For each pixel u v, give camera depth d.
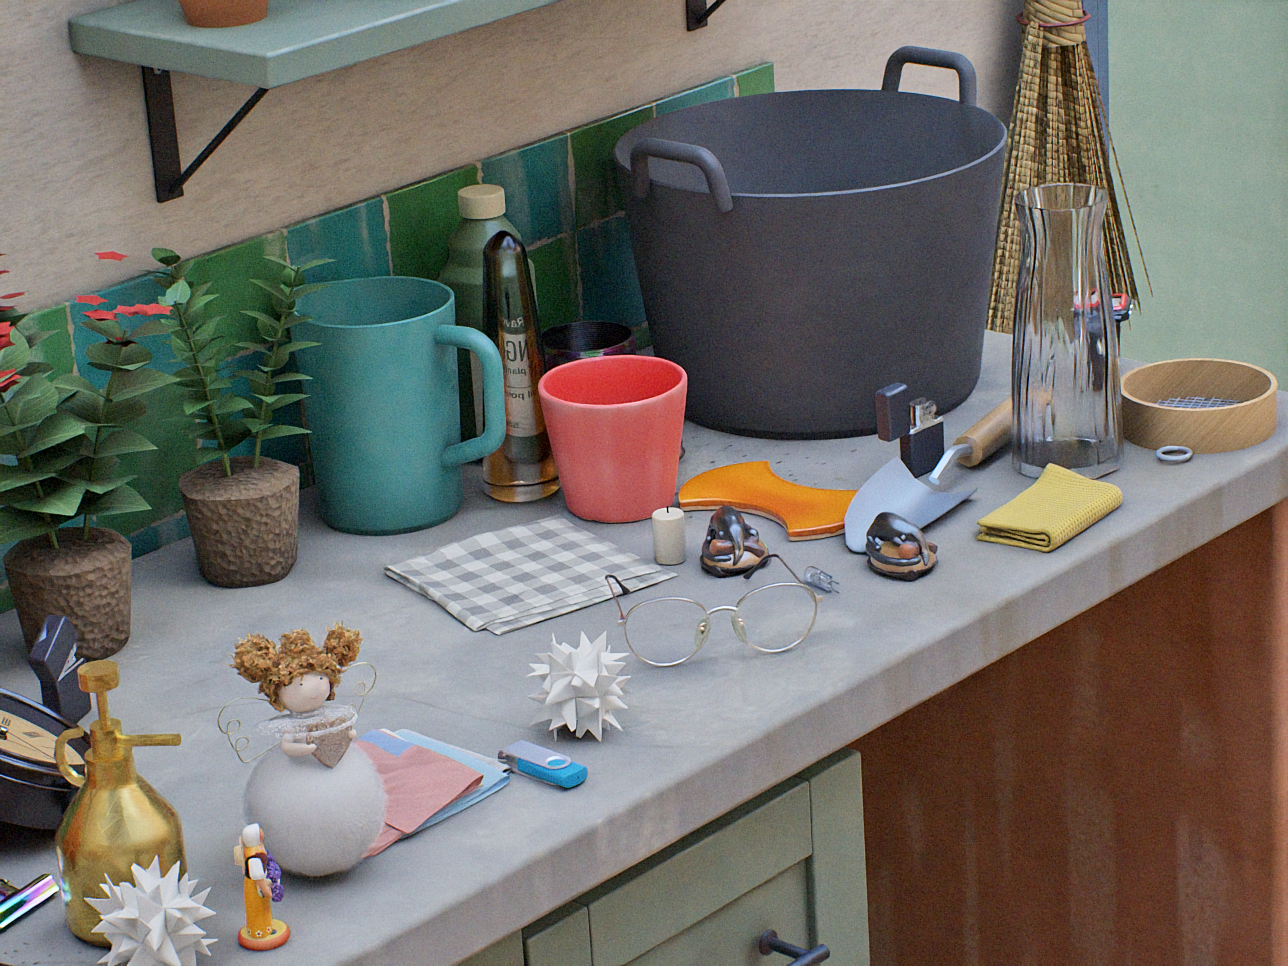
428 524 2.485
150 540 2.473
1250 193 4.361
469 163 2.649
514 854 1.999
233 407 2.356
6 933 1.948
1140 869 2.795
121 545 2.295
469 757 2.096
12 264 2.344
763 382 2.592
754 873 2.205
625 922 2.116
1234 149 4.357
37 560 2.271
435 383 2.453
